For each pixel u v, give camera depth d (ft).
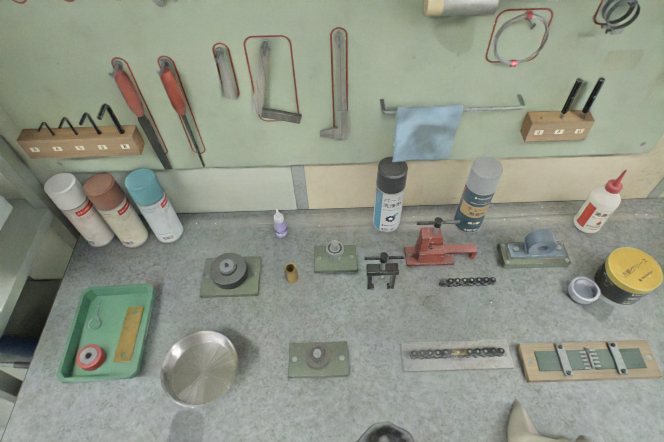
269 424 2.746
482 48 2.487
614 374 2.827
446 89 2.707
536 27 2.392
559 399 2.791
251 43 2.430
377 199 3.309
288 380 2.901
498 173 3.037
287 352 3.011
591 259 3.378
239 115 2.833
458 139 3.046
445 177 3.474
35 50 2.434
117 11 2.269
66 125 2.867
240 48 2.453
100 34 2.367
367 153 3.135
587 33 2.427
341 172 3.400
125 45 2.422
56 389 2.903
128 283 3.354
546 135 2.883
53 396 2.877
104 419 2.787
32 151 2.893
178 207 3.703
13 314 4.379
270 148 3.075
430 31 2.397
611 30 2.307
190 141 3.005
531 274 3.315
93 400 2.856
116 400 2.853
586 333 3.038
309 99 2.744
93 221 3.345
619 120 2.939
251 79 2.616
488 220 3.615
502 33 2.416
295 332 3.093
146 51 2.455
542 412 2.748
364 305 3.200
